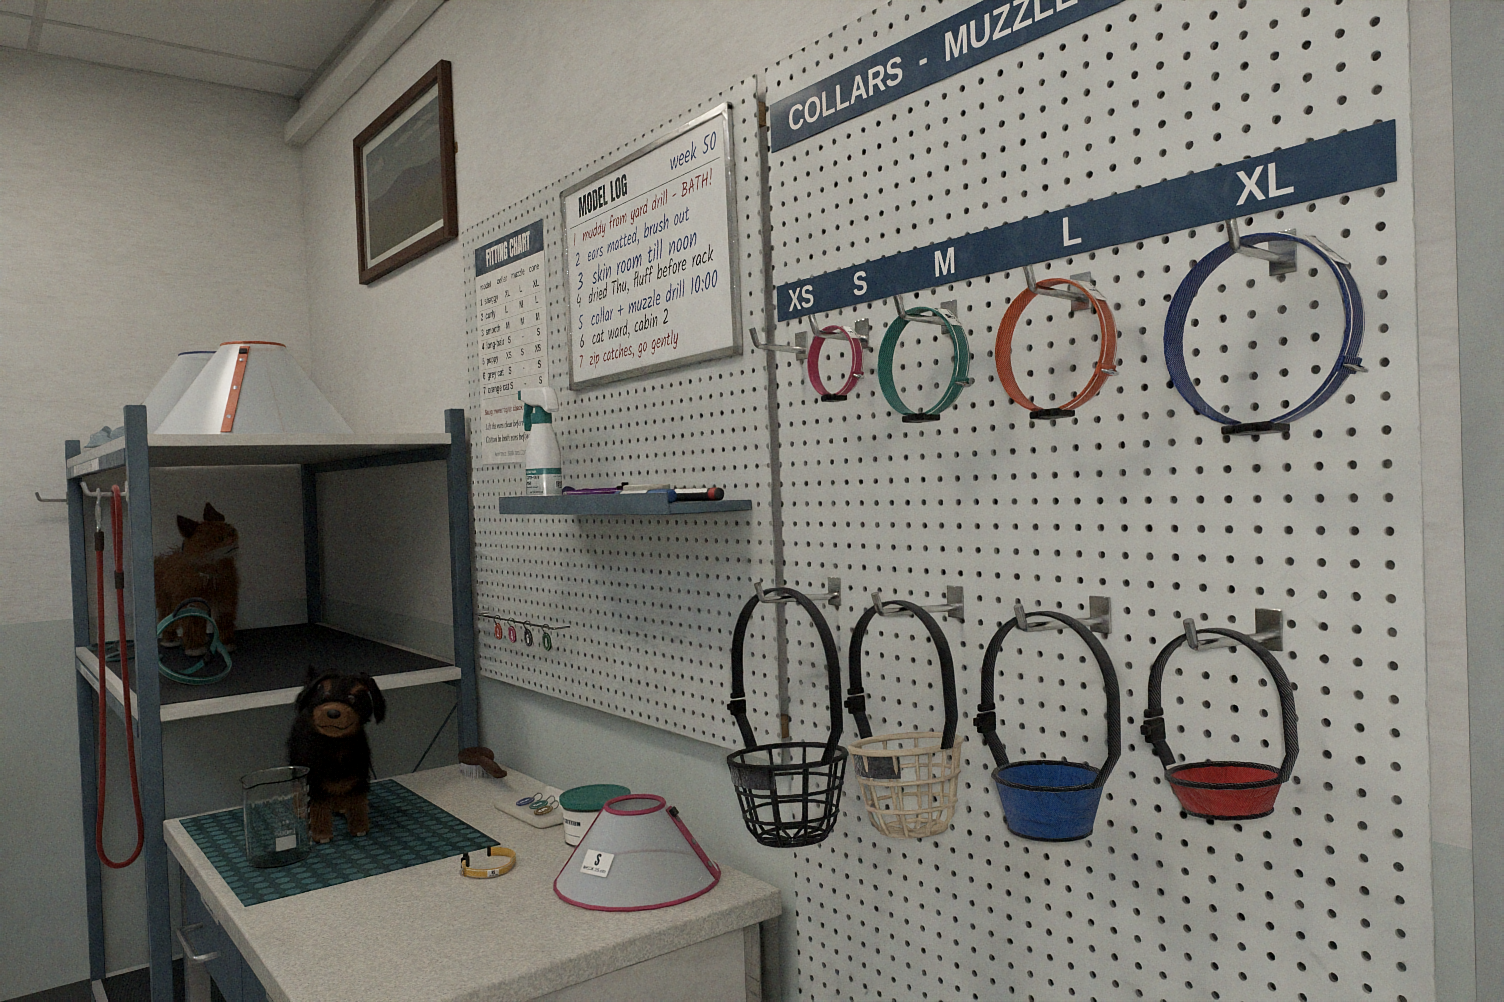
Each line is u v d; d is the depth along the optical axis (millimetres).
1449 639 797
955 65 1120
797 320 1344
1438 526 799
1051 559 1050
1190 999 950
